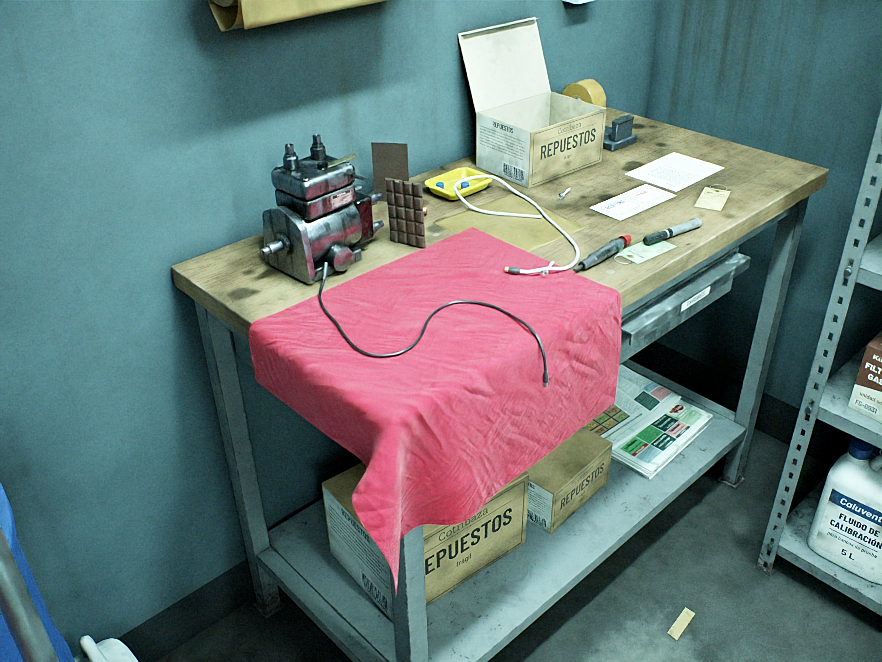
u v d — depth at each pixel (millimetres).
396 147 1561
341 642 1576
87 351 1376
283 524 1831
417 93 1657
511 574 1704
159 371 1490
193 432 1598
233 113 1392
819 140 1929
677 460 1985
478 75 1706
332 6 1270
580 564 1722
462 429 1139
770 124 2003
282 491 1837
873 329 2008
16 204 1204
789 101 1946
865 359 1600
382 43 1549
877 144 1389
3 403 1309
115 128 1262
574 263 1391
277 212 1319
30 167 1198
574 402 1325
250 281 1367
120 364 1429
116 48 1216
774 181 1681
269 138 1460
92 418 1432
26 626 671
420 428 1088
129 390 1462
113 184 1295
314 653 1782
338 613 1632
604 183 1684
